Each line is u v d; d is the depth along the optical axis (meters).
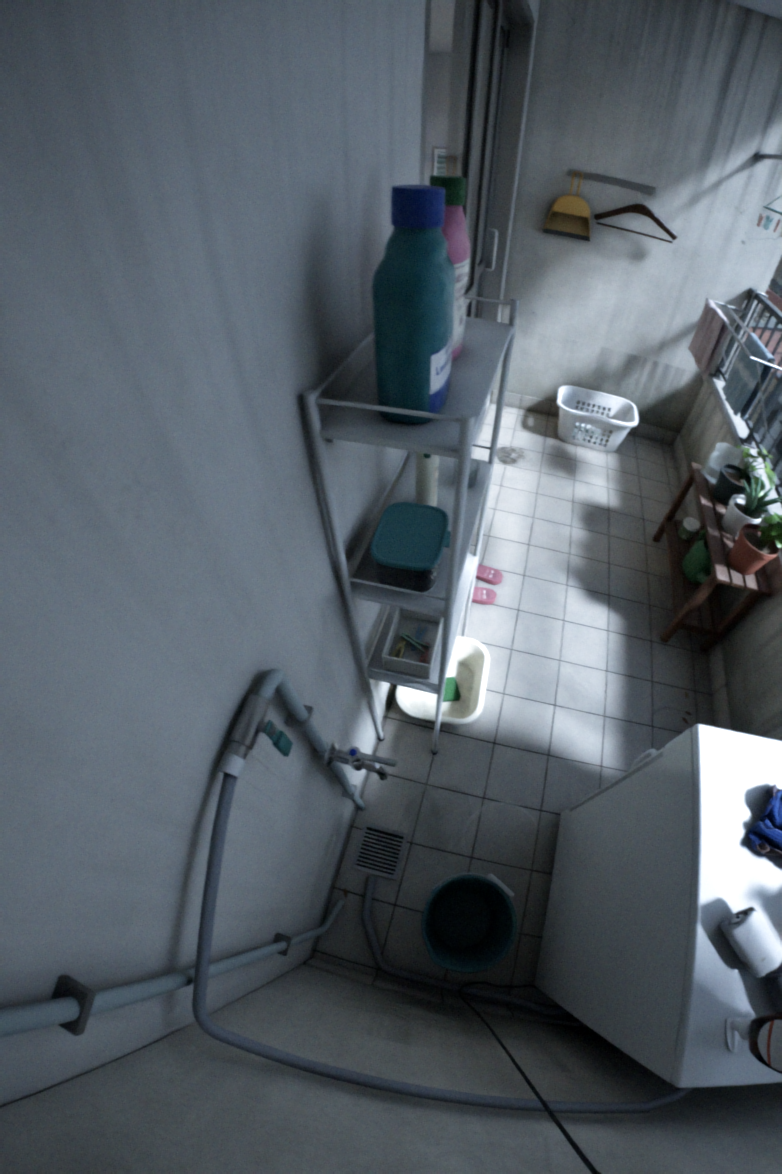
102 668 0.288
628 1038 0.551
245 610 0.490
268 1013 0.613
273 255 0.340
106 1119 0.212
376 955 1.121
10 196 0.115
